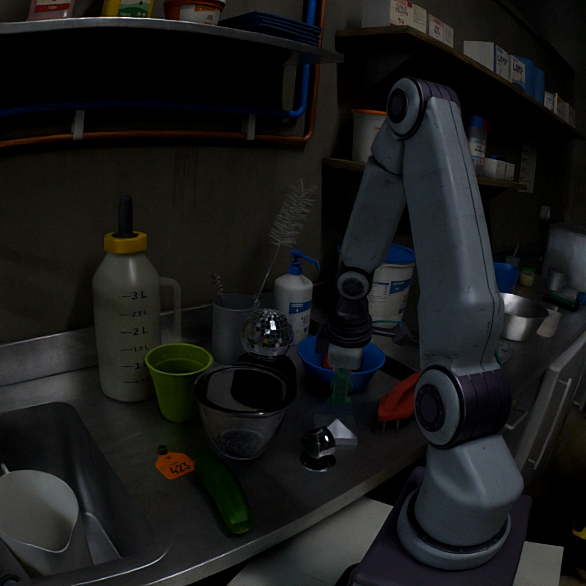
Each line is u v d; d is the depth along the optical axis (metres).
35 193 0.761
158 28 0.623
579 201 2.698
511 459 0.382
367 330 0.649
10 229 0.746
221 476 0.611
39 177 0.756
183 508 0.596
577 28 2.279
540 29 2.526
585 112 2.476
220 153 1.007
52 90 0.707
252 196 1.102
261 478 0.680
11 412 0.730
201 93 0.924
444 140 0.410
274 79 1.030
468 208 0.403
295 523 0.602
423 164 0.430
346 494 0.667
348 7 1.090
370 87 1.186
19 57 0.623
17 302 0.797
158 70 0.841
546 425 1.341
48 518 0.708
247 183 1.081
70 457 0.833
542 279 1.957
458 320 0.390
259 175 1.096
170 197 0.962
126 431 0.748
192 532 0.554
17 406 0.746
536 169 2.234
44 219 0.790
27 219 0.765
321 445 0.699
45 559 0.531
